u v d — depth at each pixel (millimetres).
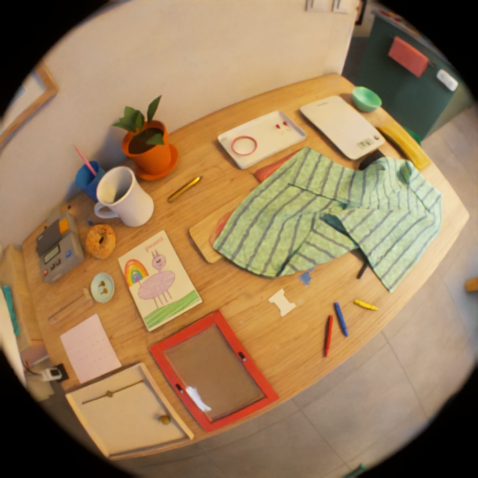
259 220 488
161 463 830
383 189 511
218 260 479
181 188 528
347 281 458
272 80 626
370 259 458
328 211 507
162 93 481
